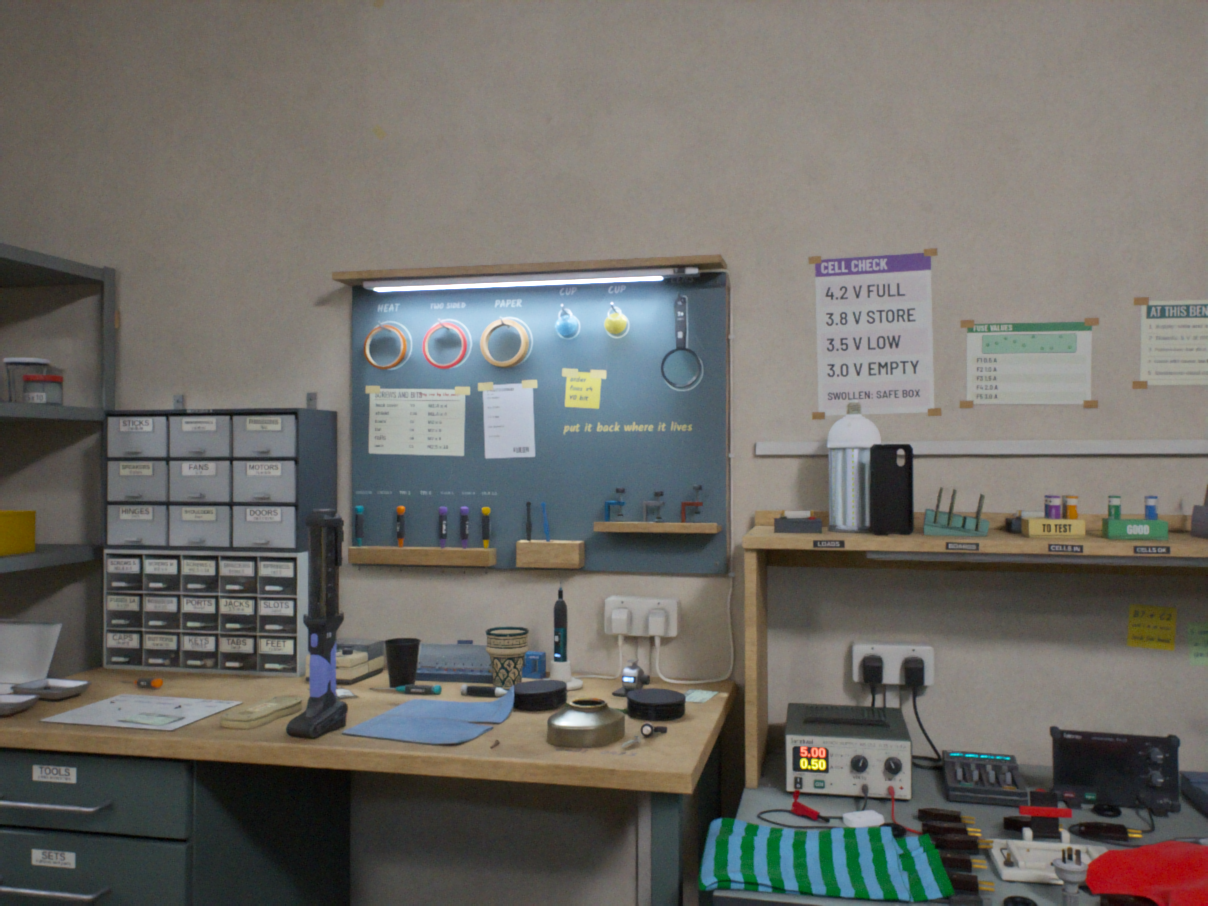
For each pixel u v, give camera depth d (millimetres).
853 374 1953
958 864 1375
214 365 2262
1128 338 1847
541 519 2073
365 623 2177
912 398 1929
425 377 2131
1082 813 1608
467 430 2109
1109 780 1633
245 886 1783
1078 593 1863
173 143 2288
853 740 1661
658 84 2043
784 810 1610
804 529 1780
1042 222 1881
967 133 1911
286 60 2227
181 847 1628
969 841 1431
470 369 2109
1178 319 1828
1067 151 1872
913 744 1926
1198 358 1821
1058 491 1872
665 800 1464
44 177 2362
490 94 2122
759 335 1994
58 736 1644
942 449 1902
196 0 2277
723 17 2014
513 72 2111
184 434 2092
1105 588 1853
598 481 2046
